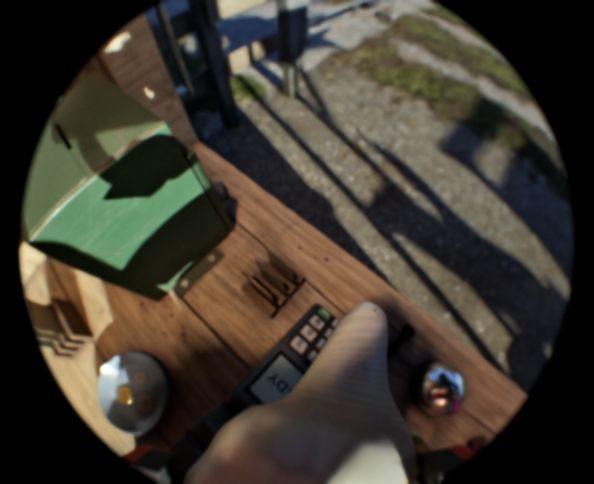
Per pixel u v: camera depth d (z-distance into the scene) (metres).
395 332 0.376
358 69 2.131
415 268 1.354
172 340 0.372
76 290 0.402
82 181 0.191
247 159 1.676
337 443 0.055
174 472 0.060
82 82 0.263
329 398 0.071
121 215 0.240
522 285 1.302
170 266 0.363
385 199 1.537
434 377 0.313
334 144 1.730
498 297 1.278
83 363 0.351
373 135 1.770
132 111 0.227
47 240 0.185
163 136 0.224
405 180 1.599
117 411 0.318
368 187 1.577
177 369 0.354
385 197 1.543
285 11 1.350
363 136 1.764
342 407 0.068
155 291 0.370
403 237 1.432
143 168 0.228
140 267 0.311
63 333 0.323
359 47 2.304
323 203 1.529
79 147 0.209
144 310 0.390
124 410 0.322
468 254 1.386
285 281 0.378
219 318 0.386
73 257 0.219
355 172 1.627
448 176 1.620
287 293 0.377
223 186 0.403
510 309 1.247
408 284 1.317
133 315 0.386
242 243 0.439
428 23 2.692
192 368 0.355
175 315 0.388
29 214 0.179
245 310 0.391
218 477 0.053
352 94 1.969
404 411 0.330
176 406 0.333
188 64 2.167
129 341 0.369
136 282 0.321
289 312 0.390
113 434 0.308
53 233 0.187
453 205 1.524
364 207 1.516
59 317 0.333
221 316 0.388
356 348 0.087
